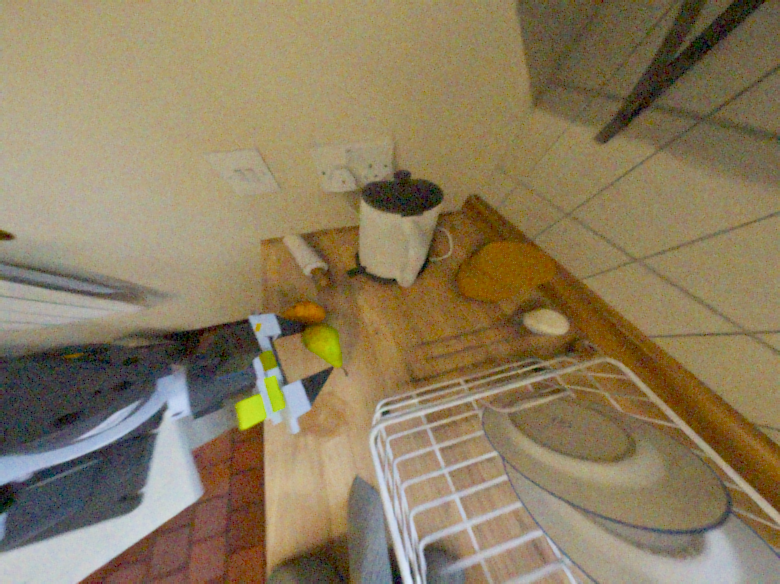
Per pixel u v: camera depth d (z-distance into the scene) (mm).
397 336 342
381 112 284
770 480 213
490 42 239
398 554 135
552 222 358
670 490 127
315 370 310
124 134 243
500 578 197
